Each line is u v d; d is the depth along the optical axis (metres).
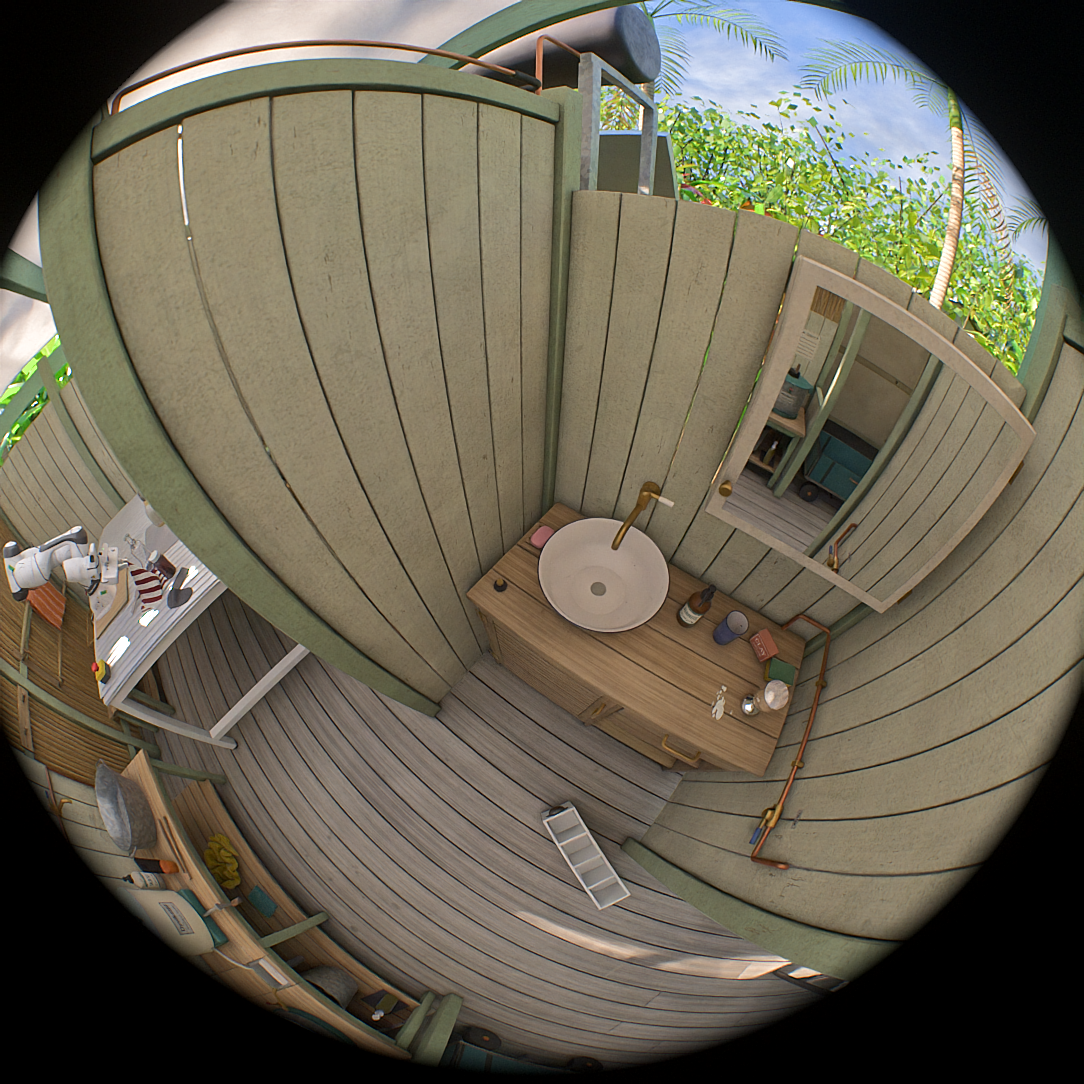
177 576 0.774
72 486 0.624
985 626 0.157
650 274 0.578
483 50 0.344
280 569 0.462
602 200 0.520
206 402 0.268
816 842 0.231
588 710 1.042
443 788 1.088
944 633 0.264
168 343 0.193
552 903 0.681
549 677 1.050
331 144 0.204
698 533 0.909
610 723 1.237
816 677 0.674
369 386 0.475
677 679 0.778
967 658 0.173
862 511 0.414
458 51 0.351
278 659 1.419
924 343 0.212
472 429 0.739
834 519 0.464
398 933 0.464
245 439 0.337
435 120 0.270
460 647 1.260
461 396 0.660
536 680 1.216
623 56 0.370
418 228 0.386
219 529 0.324
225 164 0.123
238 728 1.068
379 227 0.339
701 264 0.500
